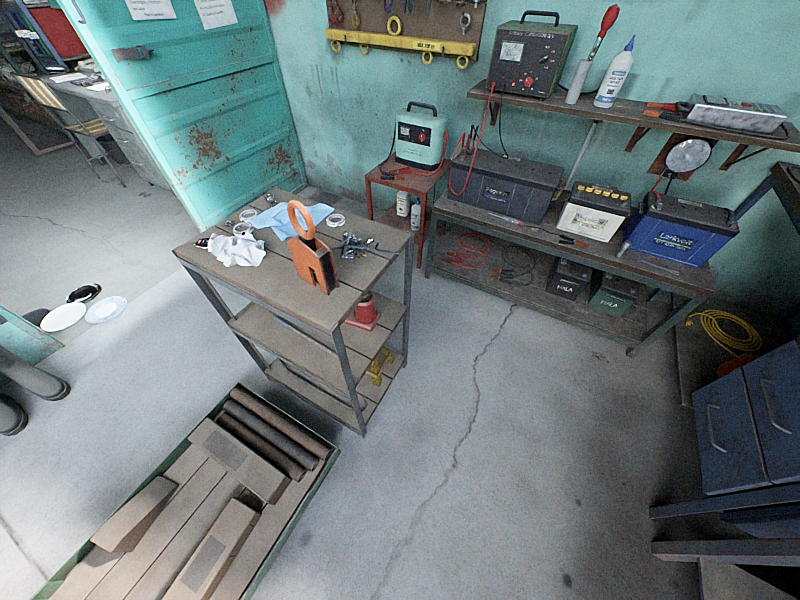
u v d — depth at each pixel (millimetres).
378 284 1936
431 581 1015
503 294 1741
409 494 1180
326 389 1375
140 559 922
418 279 1969
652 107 1247
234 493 1037
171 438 1310
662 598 992
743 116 1063
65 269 2008
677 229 1203
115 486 1190
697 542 918
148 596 869
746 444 871
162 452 1273
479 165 1432
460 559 1053
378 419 1370
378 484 1201
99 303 1794
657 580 1021
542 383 1492
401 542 1082
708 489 929
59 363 1547
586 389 1473
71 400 1419
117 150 2906
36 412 1380
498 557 1057
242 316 1139
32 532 1094
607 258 1303
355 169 2362
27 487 1186
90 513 1132
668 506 1069
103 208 2494
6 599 980
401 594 994
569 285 1620
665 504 1164
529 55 1206
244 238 811
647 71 1245
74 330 1683
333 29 1681
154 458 1258
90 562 917
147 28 1414
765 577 1028
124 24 1347
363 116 2022
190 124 1722
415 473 1228
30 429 1331
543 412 1397
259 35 1881
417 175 1726
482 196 1504
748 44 1080
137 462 1247
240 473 999
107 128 2359
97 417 1367
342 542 1081
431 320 1747
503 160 1470
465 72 1565
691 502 987
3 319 1341
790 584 1017
